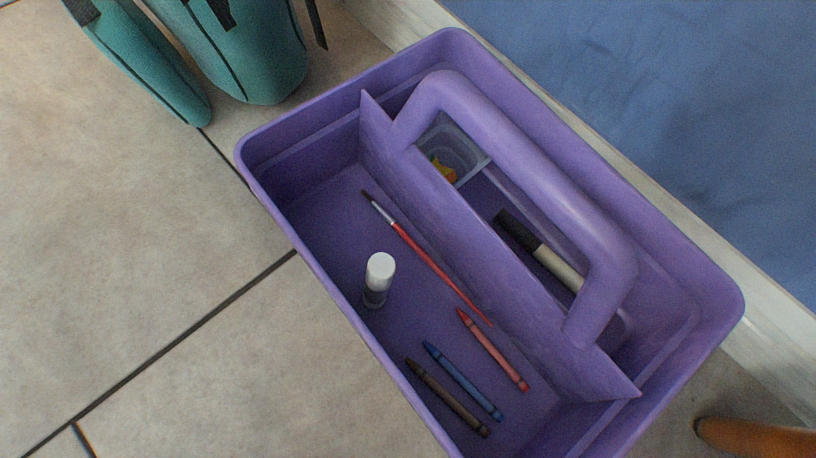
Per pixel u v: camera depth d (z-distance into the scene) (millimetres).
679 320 364
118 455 340
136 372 366
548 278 432
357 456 355
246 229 425
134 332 377
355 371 381
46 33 499
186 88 406
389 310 404
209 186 440
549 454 323
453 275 423
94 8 323
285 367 377
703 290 349
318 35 451
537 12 371
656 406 285
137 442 344
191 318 387
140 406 355
